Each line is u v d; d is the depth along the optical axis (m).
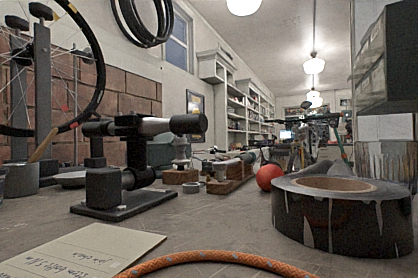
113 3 1.761
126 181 0.322
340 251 0.181
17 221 0.279
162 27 2.258
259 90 5.435
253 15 3.266
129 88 1.845
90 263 0.172
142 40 1.921
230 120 4.314
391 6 0.382
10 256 0.194
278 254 0.185
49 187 0.483
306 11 3.190
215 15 3.248
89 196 0.293
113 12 1.780
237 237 0.218
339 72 6.233
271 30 3.731
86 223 0.264
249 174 0.555
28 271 0.165
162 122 0.325
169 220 0.269
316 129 3.154
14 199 0.389
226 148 3.331
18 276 0.159
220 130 3.372
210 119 3.293
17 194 0.400
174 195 0.371
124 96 1.794
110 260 0.175
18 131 0.511
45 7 0.511
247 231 0.232
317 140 3.186
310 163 5.180
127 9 1.748
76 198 0.383
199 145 2.952
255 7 2.377
